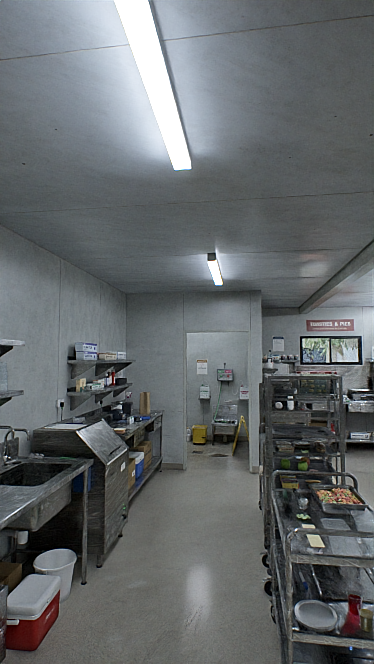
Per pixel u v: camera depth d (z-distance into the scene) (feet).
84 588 8.913
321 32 3.843
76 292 13.477
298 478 9.747
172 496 14.841
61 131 5.509
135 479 14.711
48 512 7.894
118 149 5.984
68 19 3.691
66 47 4.024
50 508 7.976
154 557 10.296
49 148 5.955
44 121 5.276
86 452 9.933
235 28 3.795
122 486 11.194
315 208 8.361
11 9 3.584
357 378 23.974
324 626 5.279
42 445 10.114
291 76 4.442
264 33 3.854
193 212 8.581
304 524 6.235
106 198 7.822
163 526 12.194
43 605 7.229
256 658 6.828
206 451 21.998
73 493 9.907
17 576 8.232
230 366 25.141
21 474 9.140
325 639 5.092
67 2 3.514
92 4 3.535
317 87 4.623
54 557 9.065
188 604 8.328
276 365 20.701
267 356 24.851
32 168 6.582
